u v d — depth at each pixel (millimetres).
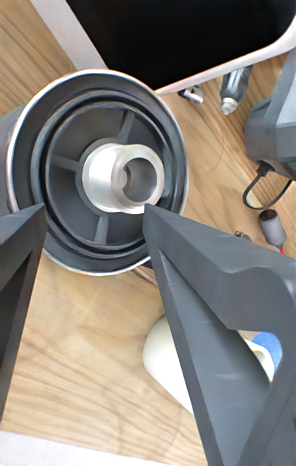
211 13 145
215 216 344
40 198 107
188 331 80
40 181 110
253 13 135
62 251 118
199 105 304
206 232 80
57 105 109
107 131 122
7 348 72
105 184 108
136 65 190
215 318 84
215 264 61
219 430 66
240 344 80
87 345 273
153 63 182
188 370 78
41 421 258
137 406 320
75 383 272
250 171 367
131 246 137
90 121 117
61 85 108
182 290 87
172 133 140
